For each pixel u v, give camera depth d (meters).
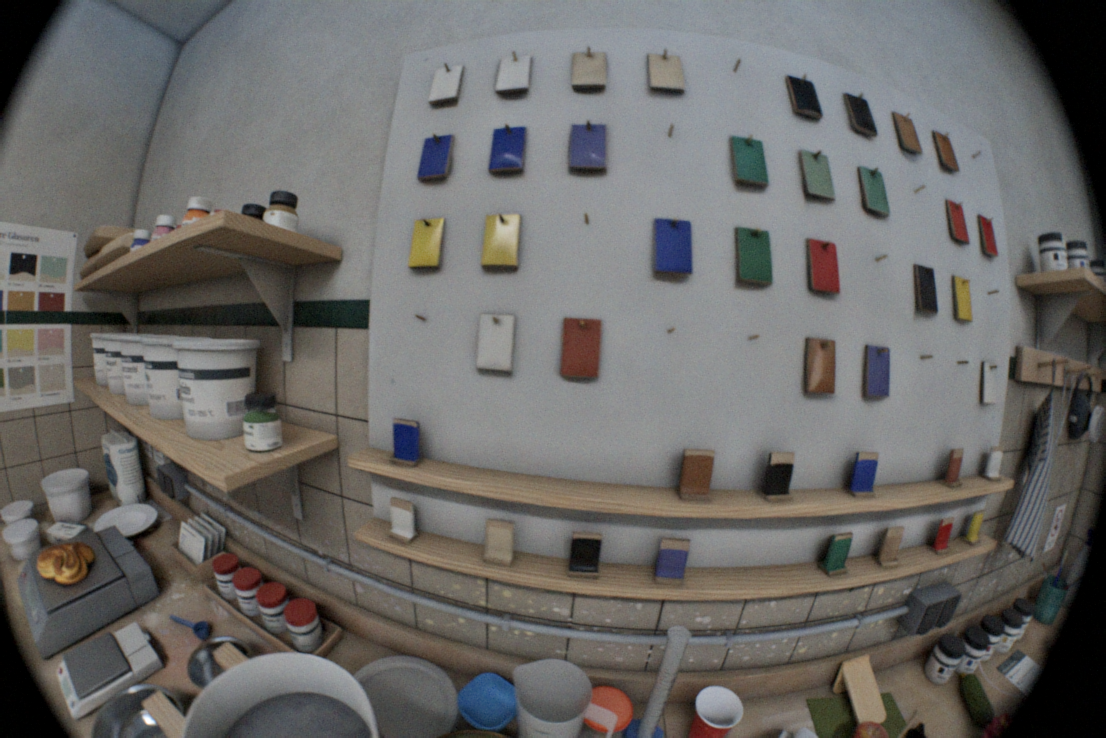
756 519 0.398
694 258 0.398
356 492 0.551
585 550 0.412
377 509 0.505
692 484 0.383
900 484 0.342
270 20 0.565
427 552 0.435
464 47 0.435
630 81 0.395
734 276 0.389
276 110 0.557
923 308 0.314
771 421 0.389
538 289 0.437
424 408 0.476
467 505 0.473
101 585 0.291
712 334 0.399
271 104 0.560
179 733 0.128
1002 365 0.279
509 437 0.455
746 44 0.354
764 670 0.419
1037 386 0.264
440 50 0.443
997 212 0.259
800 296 0.372
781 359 0.383
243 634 0.454
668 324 0.409
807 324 0.373
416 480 0.425
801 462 0.382
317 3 0.530
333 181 0.528
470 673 0.511
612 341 0.424
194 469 0.332
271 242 0.386
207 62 0.632
